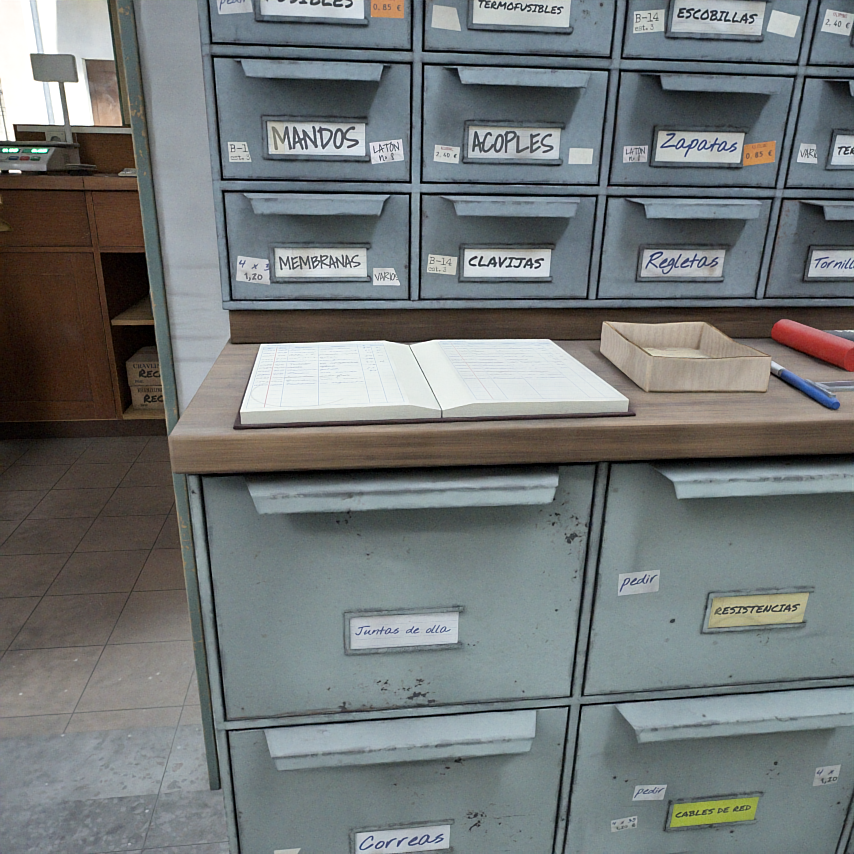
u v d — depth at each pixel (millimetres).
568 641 566
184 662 1447
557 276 678
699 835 664
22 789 1149
